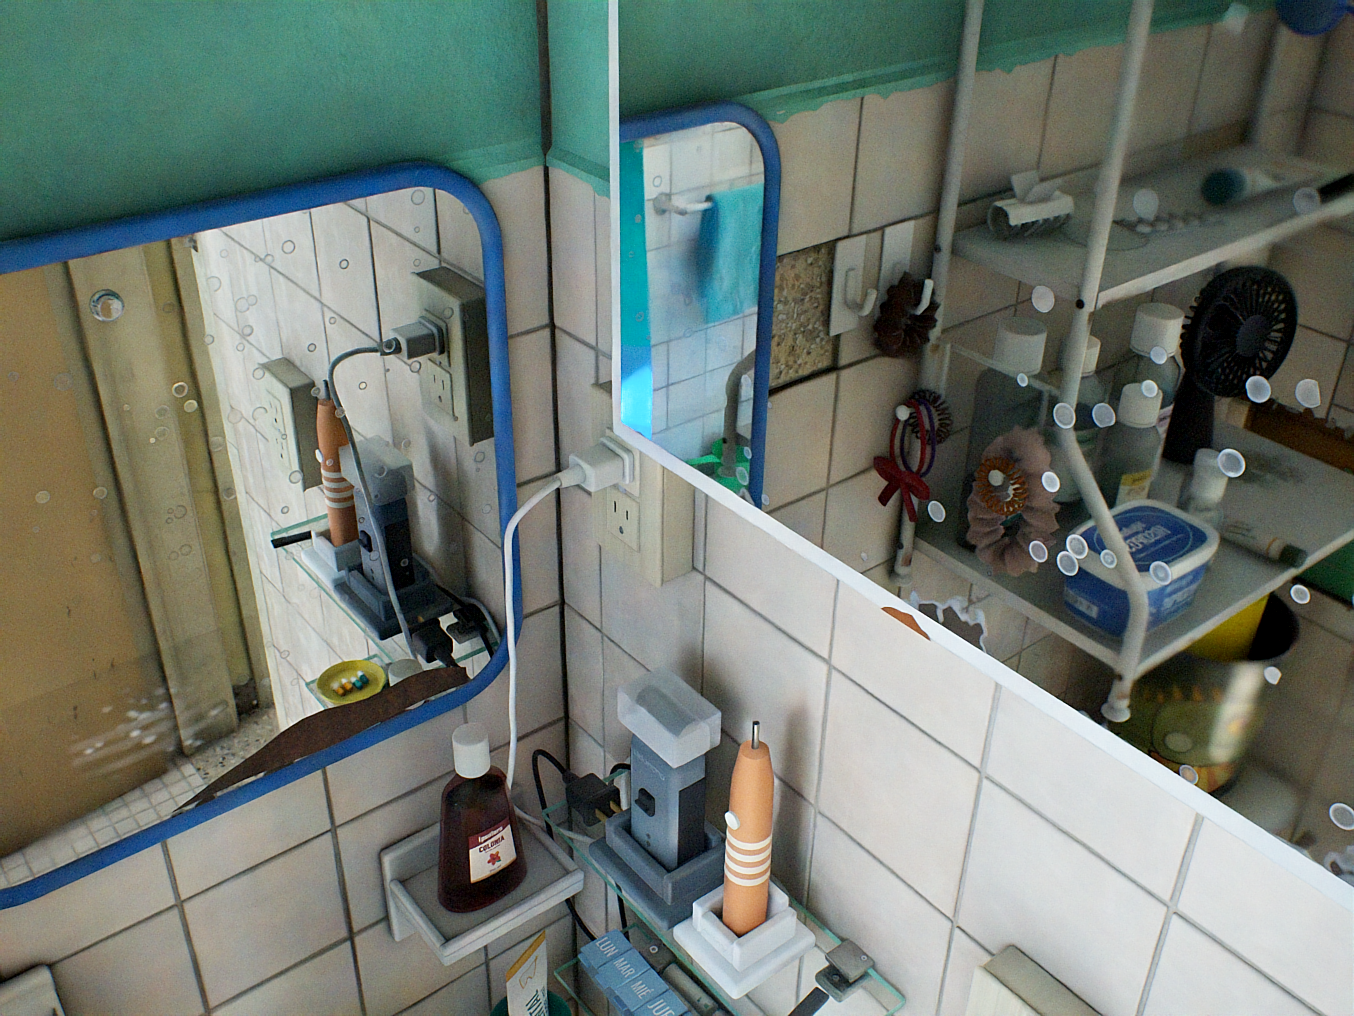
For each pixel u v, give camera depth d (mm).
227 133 709
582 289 853
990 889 722
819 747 809
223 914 935
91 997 893
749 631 826
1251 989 598
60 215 674
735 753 887
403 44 750
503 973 1170
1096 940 669
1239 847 579
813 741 810
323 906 995
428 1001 1121
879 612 721
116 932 886
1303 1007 579
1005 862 705
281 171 736
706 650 875
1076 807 650
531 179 836
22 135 647
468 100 790
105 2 645
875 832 790
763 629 813
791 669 804
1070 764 643
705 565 846
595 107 786
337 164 755
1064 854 667
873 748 765
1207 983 619
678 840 851
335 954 1024
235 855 919
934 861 753
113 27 652
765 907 824
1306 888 557
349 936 1030
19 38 628
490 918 981
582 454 805
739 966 814
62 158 663
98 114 664
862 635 738
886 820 777
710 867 869
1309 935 564
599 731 1040
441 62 769
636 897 871
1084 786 641
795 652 794
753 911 816
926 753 728
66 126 657
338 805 960
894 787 761
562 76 803
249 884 939
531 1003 1093
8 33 624
